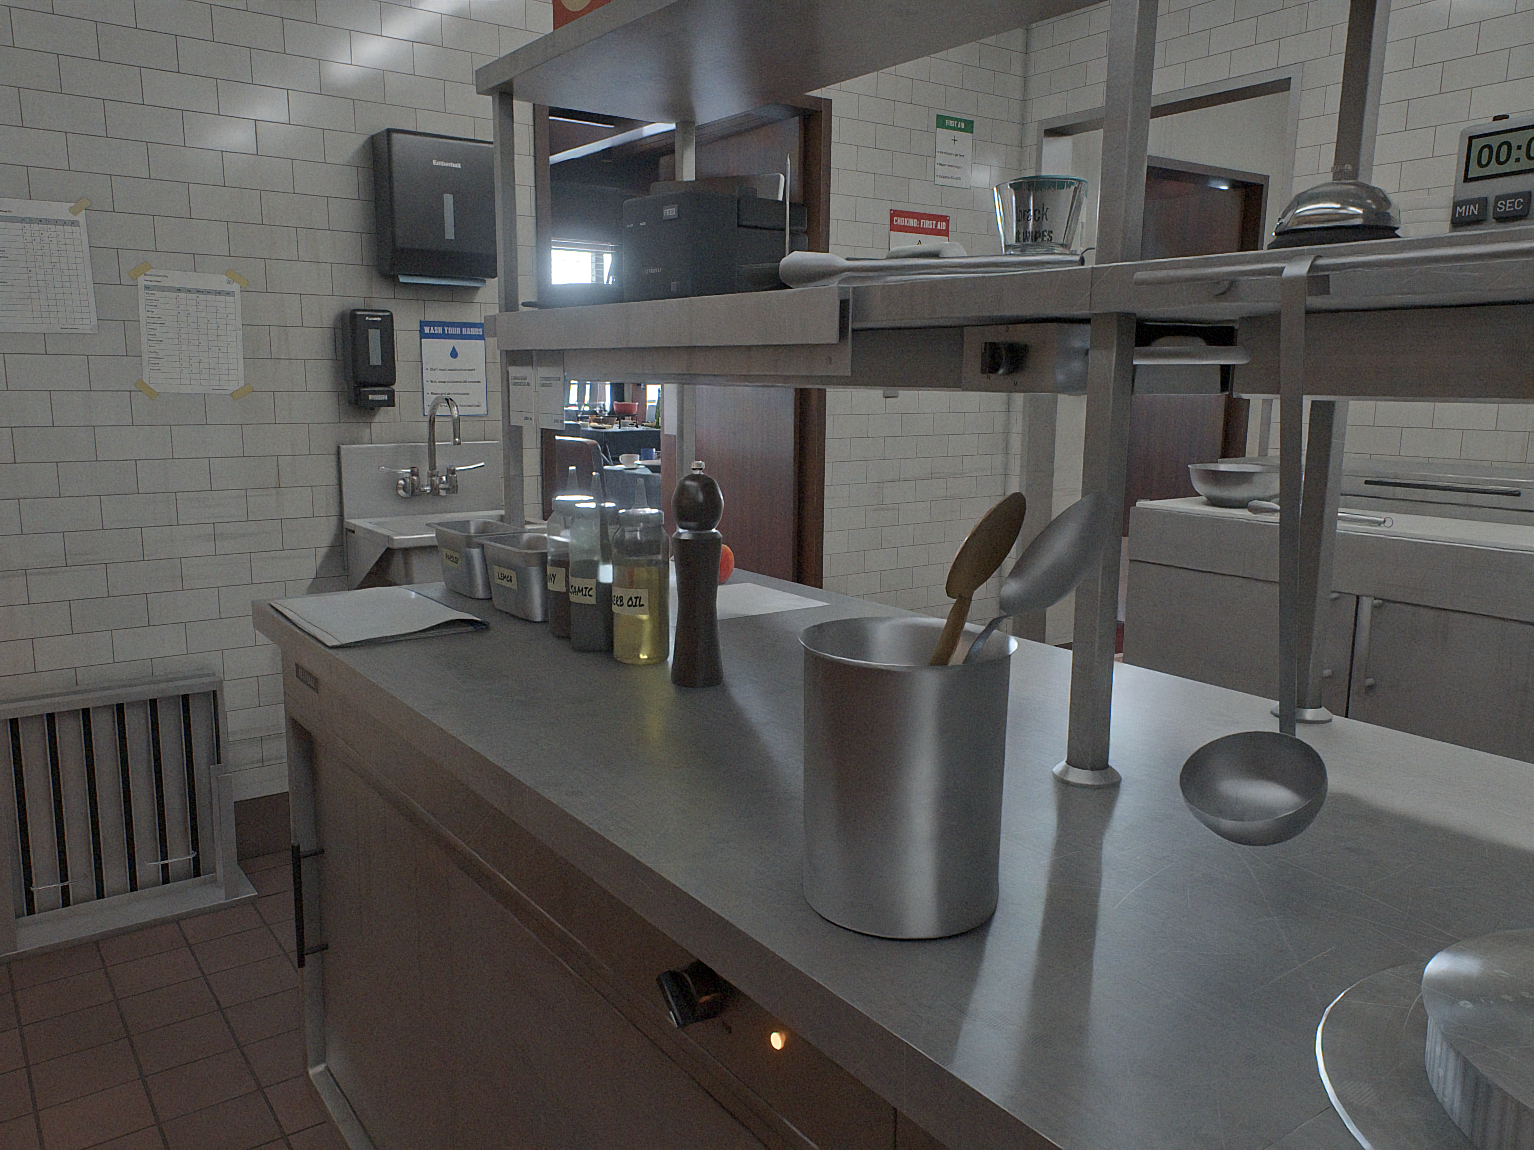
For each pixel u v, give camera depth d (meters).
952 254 1.384
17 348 2.594
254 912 2.736
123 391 2.721
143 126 2.673
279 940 2.604
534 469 3.339
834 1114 0.712
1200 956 0.688
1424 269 0.710
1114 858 0.824
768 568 4.137
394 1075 1.539
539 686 1.253
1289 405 0.728
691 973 0.802
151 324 2.734
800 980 0.667
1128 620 3.167
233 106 2.772
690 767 1.002
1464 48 3.090
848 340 1.133
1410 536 2.560
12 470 2.620
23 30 2.527
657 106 1.851
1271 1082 0.568
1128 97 0.884
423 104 3.022
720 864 0.806
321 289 2.939
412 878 1.413
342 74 2.900
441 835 1.238
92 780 2.693
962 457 4.329
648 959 0.888
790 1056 0.744
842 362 1.143
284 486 2.953
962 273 1.068
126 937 2.619
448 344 3.141
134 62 2.648
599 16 1.469
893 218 3.974
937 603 4.360
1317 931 0.722
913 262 1.090
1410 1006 0.634
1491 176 0.717
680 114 1.907
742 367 1.280
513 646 1.433
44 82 2.559
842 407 3.964
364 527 2.900
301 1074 2.117
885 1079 0.613
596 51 1.539
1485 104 3.061
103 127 2.630
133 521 2.770
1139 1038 0.603
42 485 2.656
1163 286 0.853
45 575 2.683
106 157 2.641
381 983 1.553
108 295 2.678
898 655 0.798
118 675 2.797
